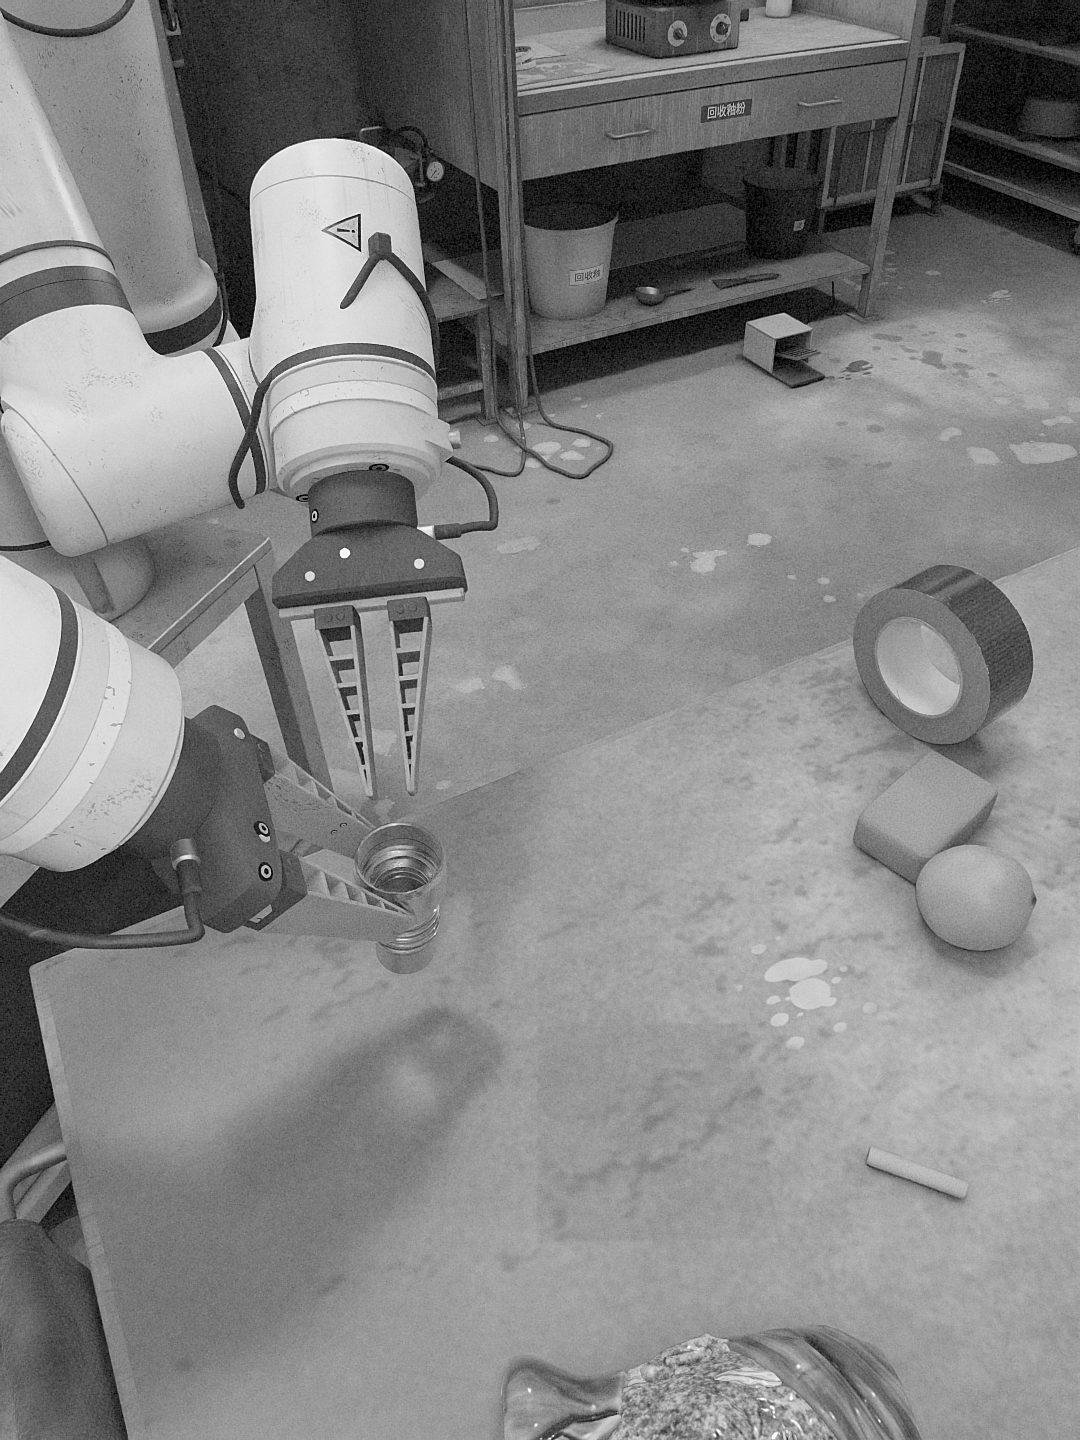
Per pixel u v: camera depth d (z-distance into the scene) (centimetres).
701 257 314.6
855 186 380.0
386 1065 62.4
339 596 57.3
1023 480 258.6
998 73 419.5
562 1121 59.6
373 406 55.6
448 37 246.8
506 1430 39.5
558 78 247.0
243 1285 53.4
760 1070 61.5
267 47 293.5
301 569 56.6
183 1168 58.1
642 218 356.8
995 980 65.4
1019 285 350.6
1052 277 355.7
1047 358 308.9
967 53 406.4
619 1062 62.2
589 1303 52.4
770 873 72.1
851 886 71.1
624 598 227.2
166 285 101.4
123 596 118.7
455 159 267.9
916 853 69.0
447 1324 51.9
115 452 62.1
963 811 71.1
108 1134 59.6
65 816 35.7
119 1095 61.3
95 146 89.0
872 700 84.5
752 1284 52.9
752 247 326.9
